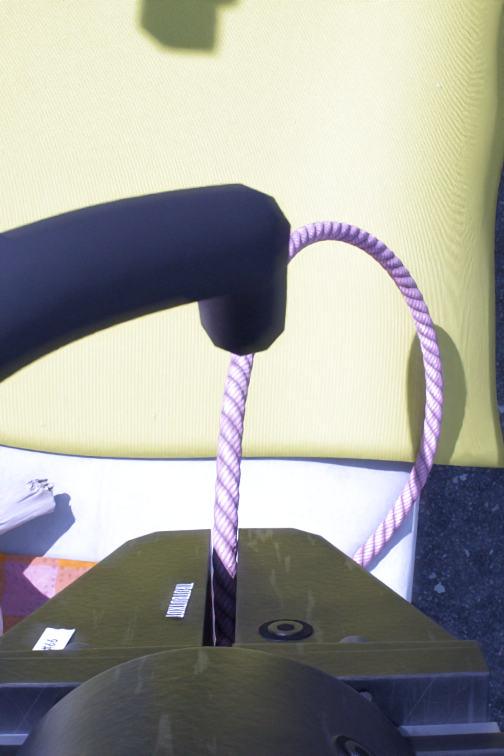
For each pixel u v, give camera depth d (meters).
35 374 0.412
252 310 0.104
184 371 0.412
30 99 0.418
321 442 0.409
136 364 0.412
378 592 0.250
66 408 0.412
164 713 0.170
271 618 0.240
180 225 0.080
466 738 0.195
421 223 0.411
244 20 0.419
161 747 0.162
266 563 0.265
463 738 0.195
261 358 0.412
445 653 0.208
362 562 0.406
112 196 0.416
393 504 0.411
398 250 0.409
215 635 0.280
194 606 0.246
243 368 0.294
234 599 0.278
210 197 0.084
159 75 0.418
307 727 0.170
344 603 0.246
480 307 0.424
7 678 0.203
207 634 0.252
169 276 0.078
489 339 0.429
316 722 0.173
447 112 0.414
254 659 0.185
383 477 0.412
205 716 0.168
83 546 0.411
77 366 0.412
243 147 0.417
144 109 0.418
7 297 0.069
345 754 0.168
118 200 0.079
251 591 0.252
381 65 0.414
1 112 0.418
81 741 0.171
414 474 0.405
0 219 0.416
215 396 0.412
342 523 0.411
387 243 0.409
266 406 0.411
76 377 0.412
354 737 0.175
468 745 0.193
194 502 0.411
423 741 0.195
